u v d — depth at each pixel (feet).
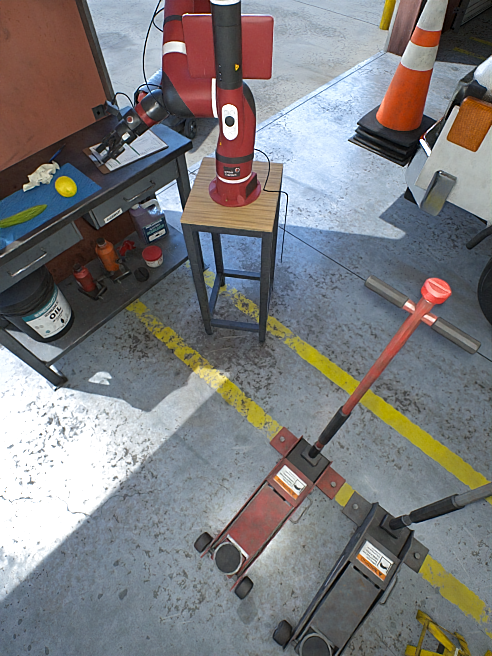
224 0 2.818
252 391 6.204
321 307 7.091
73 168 4.865
